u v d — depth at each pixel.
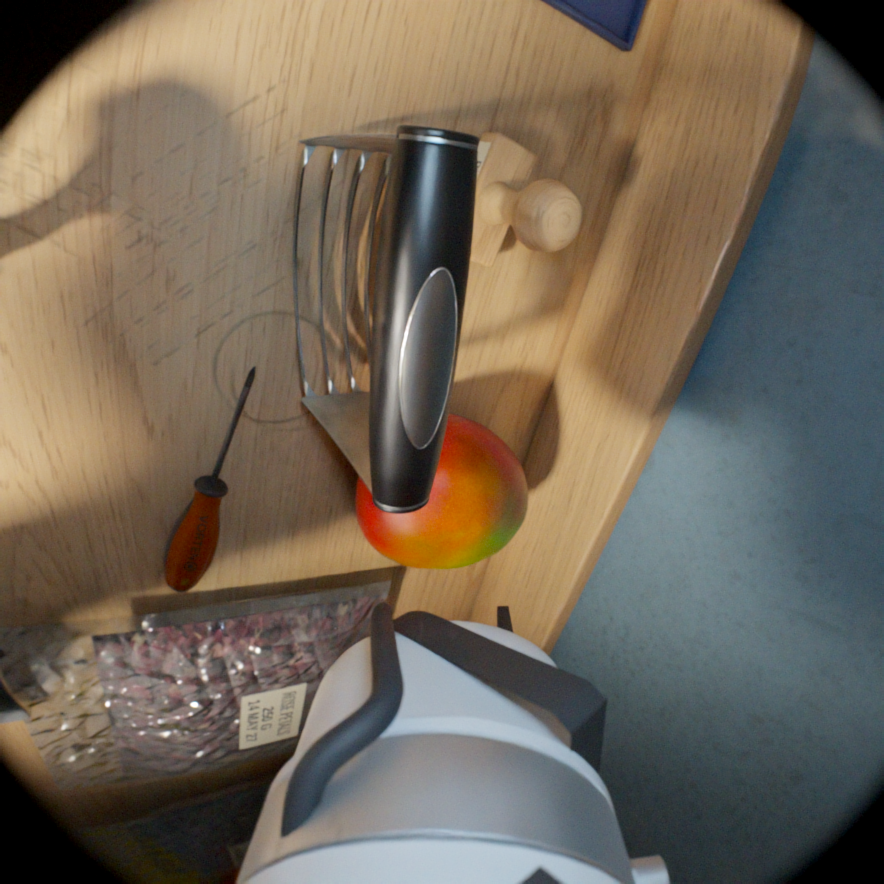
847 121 0.193
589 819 0.075
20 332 0.186
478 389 0.326
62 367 0.202
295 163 0.206
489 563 0.437
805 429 0.228
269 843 0.071
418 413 0.160
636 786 0.324
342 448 0.212
